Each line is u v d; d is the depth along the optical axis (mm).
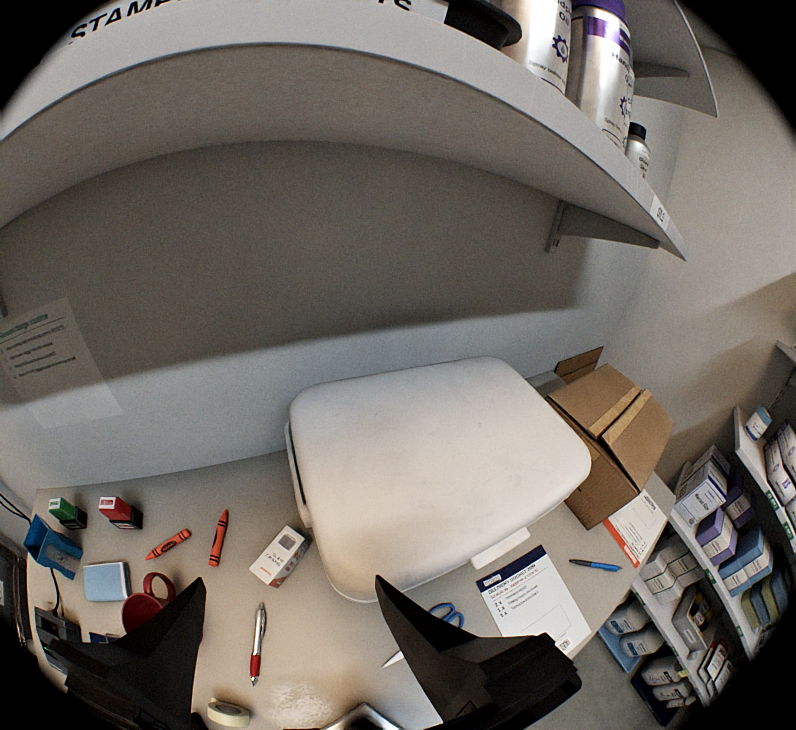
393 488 208
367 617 280
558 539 385
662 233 181
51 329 162
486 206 351
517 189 350
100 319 205
